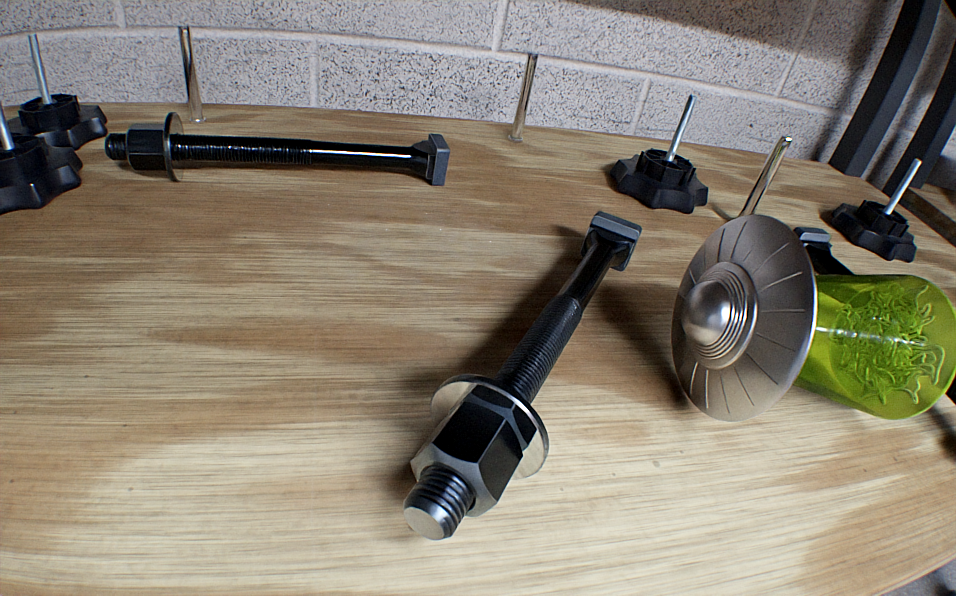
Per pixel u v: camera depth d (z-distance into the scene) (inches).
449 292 11.87
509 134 20.97
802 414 10.33
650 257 14.57
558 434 9.05
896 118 26.77
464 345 10.52
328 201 14.40
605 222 13.09
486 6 20.26
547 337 9.11
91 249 11.19
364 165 15.33
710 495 8.44
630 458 8.85
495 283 12.43
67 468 7.03
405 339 10.40
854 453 9.62
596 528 7.70
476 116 23.44
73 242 11.30
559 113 23.97
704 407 9.49
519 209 15.73
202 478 7.37
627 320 12.02
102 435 7.59
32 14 16.78
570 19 21.08
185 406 8.32
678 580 7.18
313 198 14.42
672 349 10.92
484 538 7.34
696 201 17.57
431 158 15.33
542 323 9.48
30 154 12.00
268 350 9.61
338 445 8.21
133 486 7.05
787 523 8.15
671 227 16.35
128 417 7.94
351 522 7.23
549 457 8.63
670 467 8.81
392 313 10.98
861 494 8.81
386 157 15.25
